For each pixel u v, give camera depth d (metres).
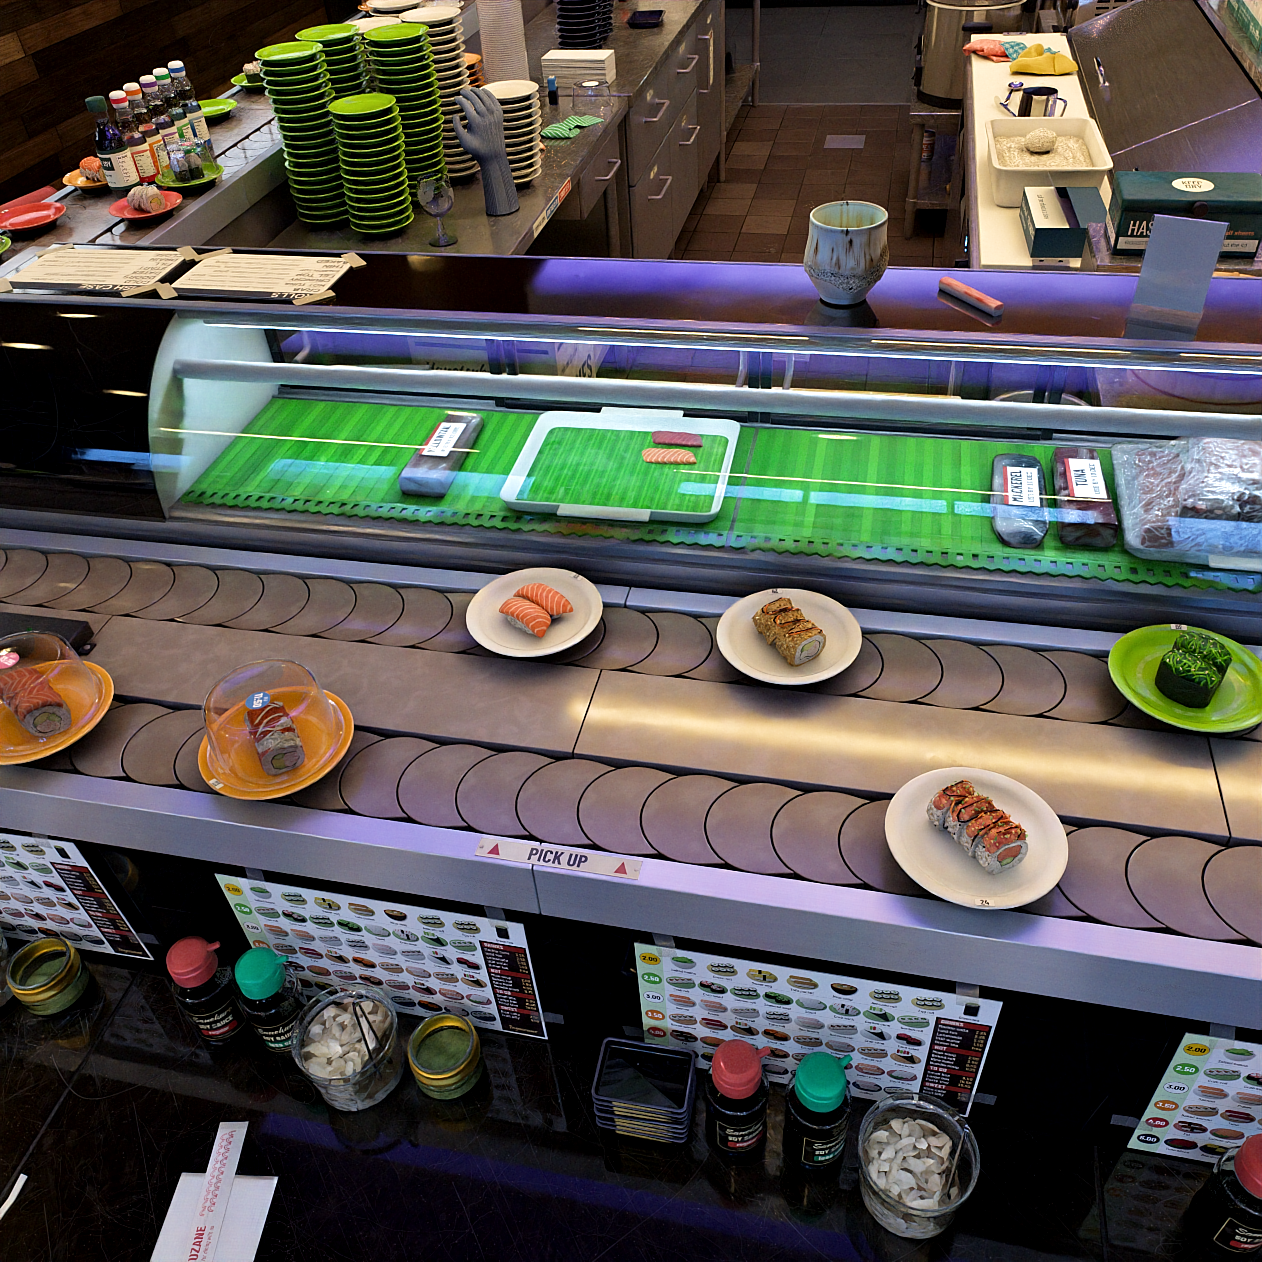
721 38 4.822
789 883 0.926
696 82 4.366
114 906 1.202
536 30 4.040
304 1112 1.139
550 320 1.244
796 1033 1.056
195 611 1.268
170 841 1.063
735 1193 1.051
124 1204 1.080
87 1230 1.063
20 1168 1.114
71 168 5.162
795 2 7.868
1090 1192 1.032
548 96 3.278
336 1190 1.077
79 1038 1.220
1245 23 2.689
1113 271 1.901
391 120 2.467
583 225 3.638
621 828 0.987
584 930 1.038
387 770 1.059
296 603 1.267
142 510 1.363
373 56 2.485
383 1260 1.026
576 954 1.070
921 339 1.158
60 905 1.230
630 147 3.449
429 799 1.028
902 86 6.246
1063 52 3.253
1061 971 0.882
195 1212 1.068
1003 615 1.169
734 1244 1.017
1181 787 0.977
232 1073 1.177
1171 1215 1.012
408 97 2.529
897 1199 0.999
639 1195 1.056
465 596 1.257
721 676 1.129
